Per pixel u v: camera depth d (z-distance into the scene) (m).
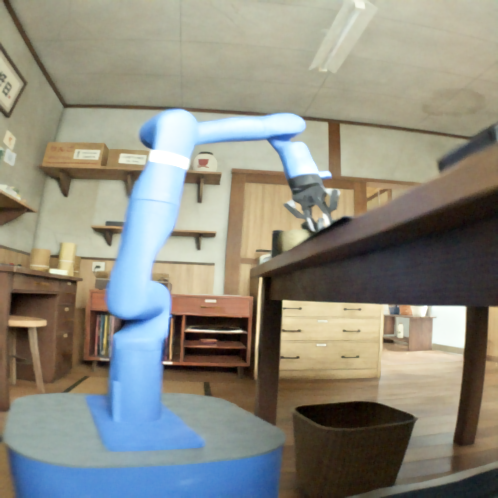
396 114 3.195
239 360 2.577
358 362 2.516
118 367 0.720
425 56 2.296
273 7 1.912
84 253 2.917
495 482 0.654
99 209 2.995
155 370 0.738
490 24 1.850
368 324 2.574
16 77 2.076
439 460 1.048
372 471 0.808
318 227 0.971
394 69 2.497
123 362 0.719
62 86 2.793
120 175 2.932
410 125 3.392
